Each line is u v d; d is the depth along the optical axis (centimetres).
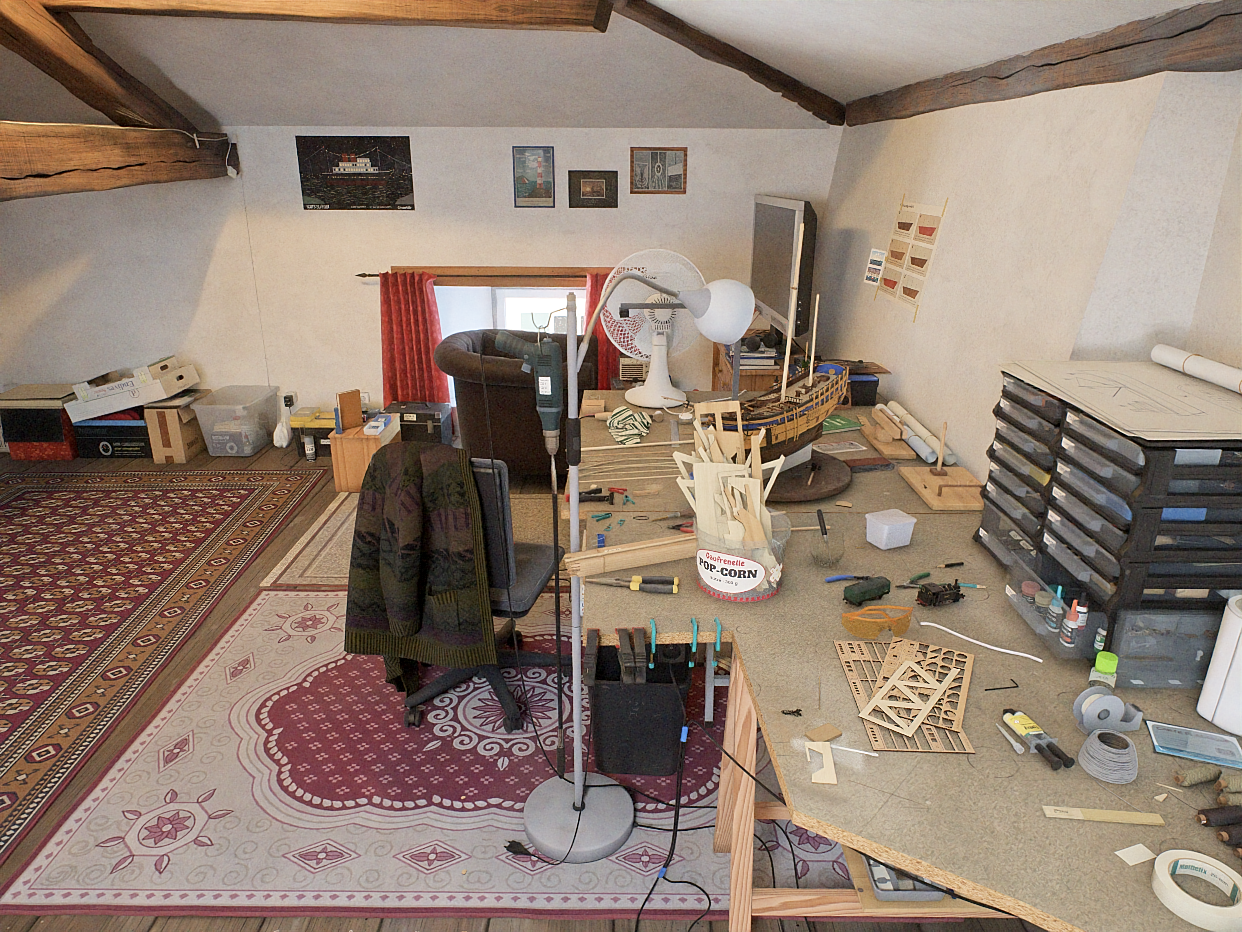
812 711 144.5
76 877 206.7
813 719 142.4
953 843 116.4
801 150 486.6
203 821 224.5
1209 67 186.5
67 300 517.9
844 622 172.9
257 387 535.9
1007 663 158.8
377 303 517.5
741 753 176.3
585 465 262.4
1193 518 148.0
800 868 210.6
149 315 520.7
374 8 329.5
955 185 306.9
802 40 340.7
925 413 303.5
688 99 447.7
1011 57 266.4
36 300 518.0
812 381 262.1
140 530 401.8
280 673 289.8
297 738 257.0
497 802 231.7
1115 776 127.6
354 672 290.7
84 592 343.6
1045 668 157.3
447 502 228.1
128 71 421.9
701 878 207.4
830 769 130.0
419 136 485.1
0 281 514.2
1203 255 207.2
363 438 442.3
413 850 215.4
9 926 194.2
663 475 254.4
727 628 170.4
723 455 191.2
